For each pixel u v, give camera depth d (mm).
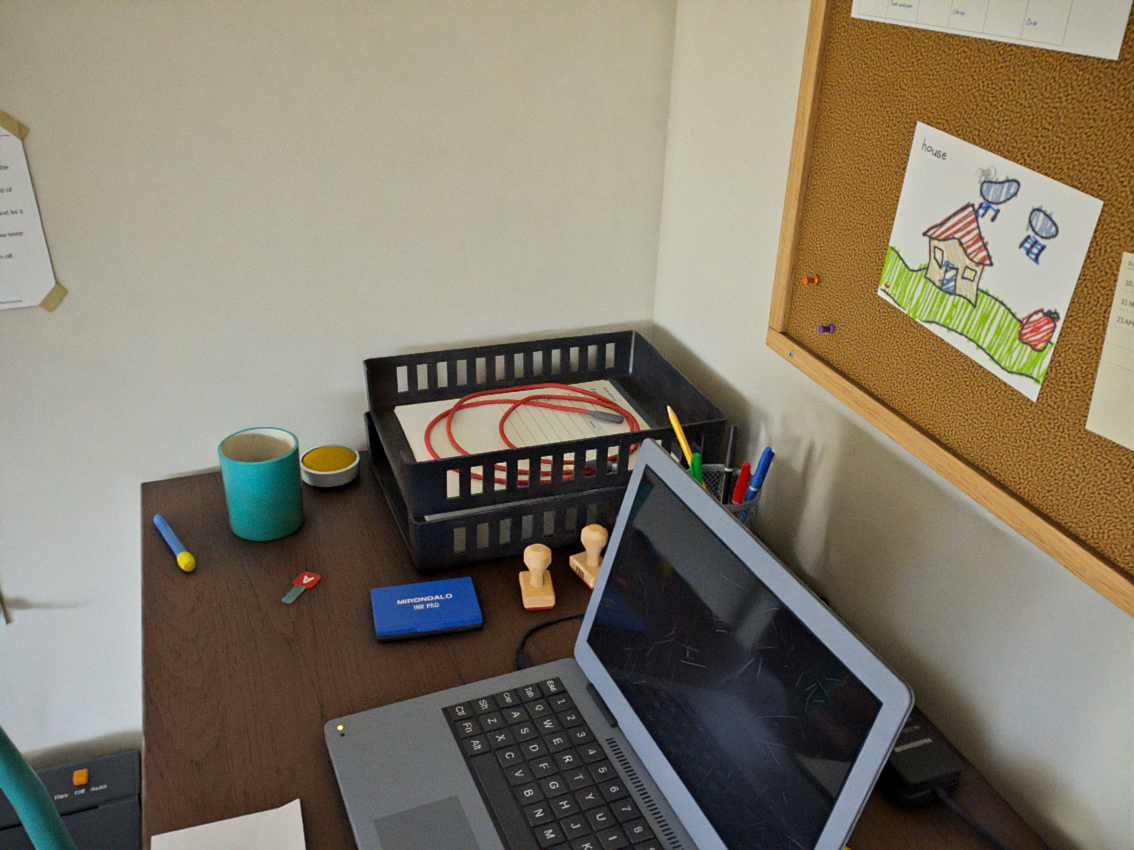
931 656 890
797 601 656
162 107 1027
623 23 1151
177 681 884
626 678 825
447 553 1027
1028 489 741
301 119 1078
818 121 921
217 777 791
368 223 1153
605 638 858
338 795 778
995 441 766
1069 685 744
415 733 821
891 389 875
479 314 1251
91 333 1101
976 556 819
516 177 1189
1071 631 736
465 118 1137
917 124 798
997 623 807
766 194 1040
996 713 822
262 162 1084
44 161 1012
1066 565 705
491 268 1229
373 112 1100
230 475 1041
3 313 1062
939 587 867
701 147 1155
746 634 697
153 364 1140
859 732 599
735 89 1069
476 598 974
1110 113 634
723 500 1049
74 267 1066
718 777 711
